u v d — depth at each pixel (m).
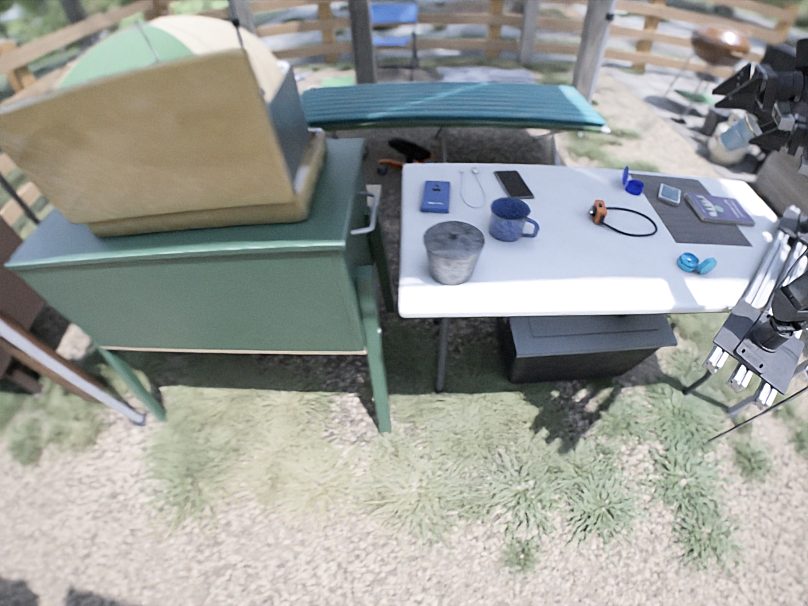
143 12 3.404
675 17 3.414
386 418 1.277
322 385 1.492
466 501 1.187
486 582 1.012
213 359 1.556
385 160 2.350
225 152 0.553
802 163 0.605
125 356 1.568
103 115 0.465
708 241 0.900
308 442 1.315
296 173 0.688
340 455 1.309
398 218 2.122
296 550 1.092
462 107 2.048
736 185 1.087
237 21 2.009
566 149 2.611
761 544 0.964
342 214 0.746
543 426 1.341
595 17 2.086
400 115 2.001
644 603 0.912
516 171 1.092
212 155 0.556
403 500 1.181
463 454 1.284
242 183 0.614
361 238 0.982
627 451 1.243
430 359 1.533
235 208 0.699
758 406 0.591
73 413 1.397
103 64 2.024
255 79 0.455
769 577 0.887
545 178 1.083
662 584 0.941
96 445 1.308
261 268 0.751
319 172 0.825
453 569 1.045
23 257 0.736
